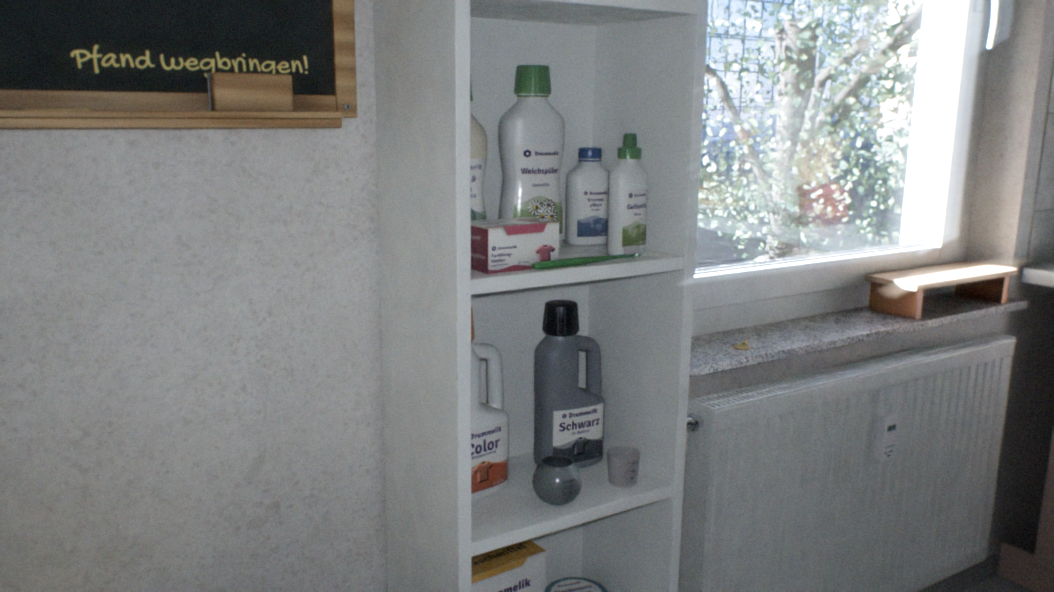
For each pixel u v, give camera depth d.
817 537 1.828
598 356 1.423
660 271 1.269
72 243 1.071
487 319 1.396
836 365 1.943
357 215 1.263
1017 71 2.201
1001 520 2.483
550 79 1.377
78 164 1.058
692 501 1.657
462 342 1.105
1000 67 2.235
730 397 1.653
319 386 1.280
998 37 2.231
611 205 1.266
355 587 1.375
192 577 1.230
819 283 2.022
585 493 1.332
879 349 2.018
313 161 1.214
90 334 1.100
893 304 2.067
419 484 1.245
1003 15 2.215
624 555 1.490
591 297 1.492
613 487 1.354
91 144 1.062
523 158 1.265
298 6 1.153
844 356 1.952
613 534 1.511
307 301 1.246
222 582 1.255
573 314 1.368
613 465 1.438
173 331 1.154
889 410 1.884
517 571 1.375
